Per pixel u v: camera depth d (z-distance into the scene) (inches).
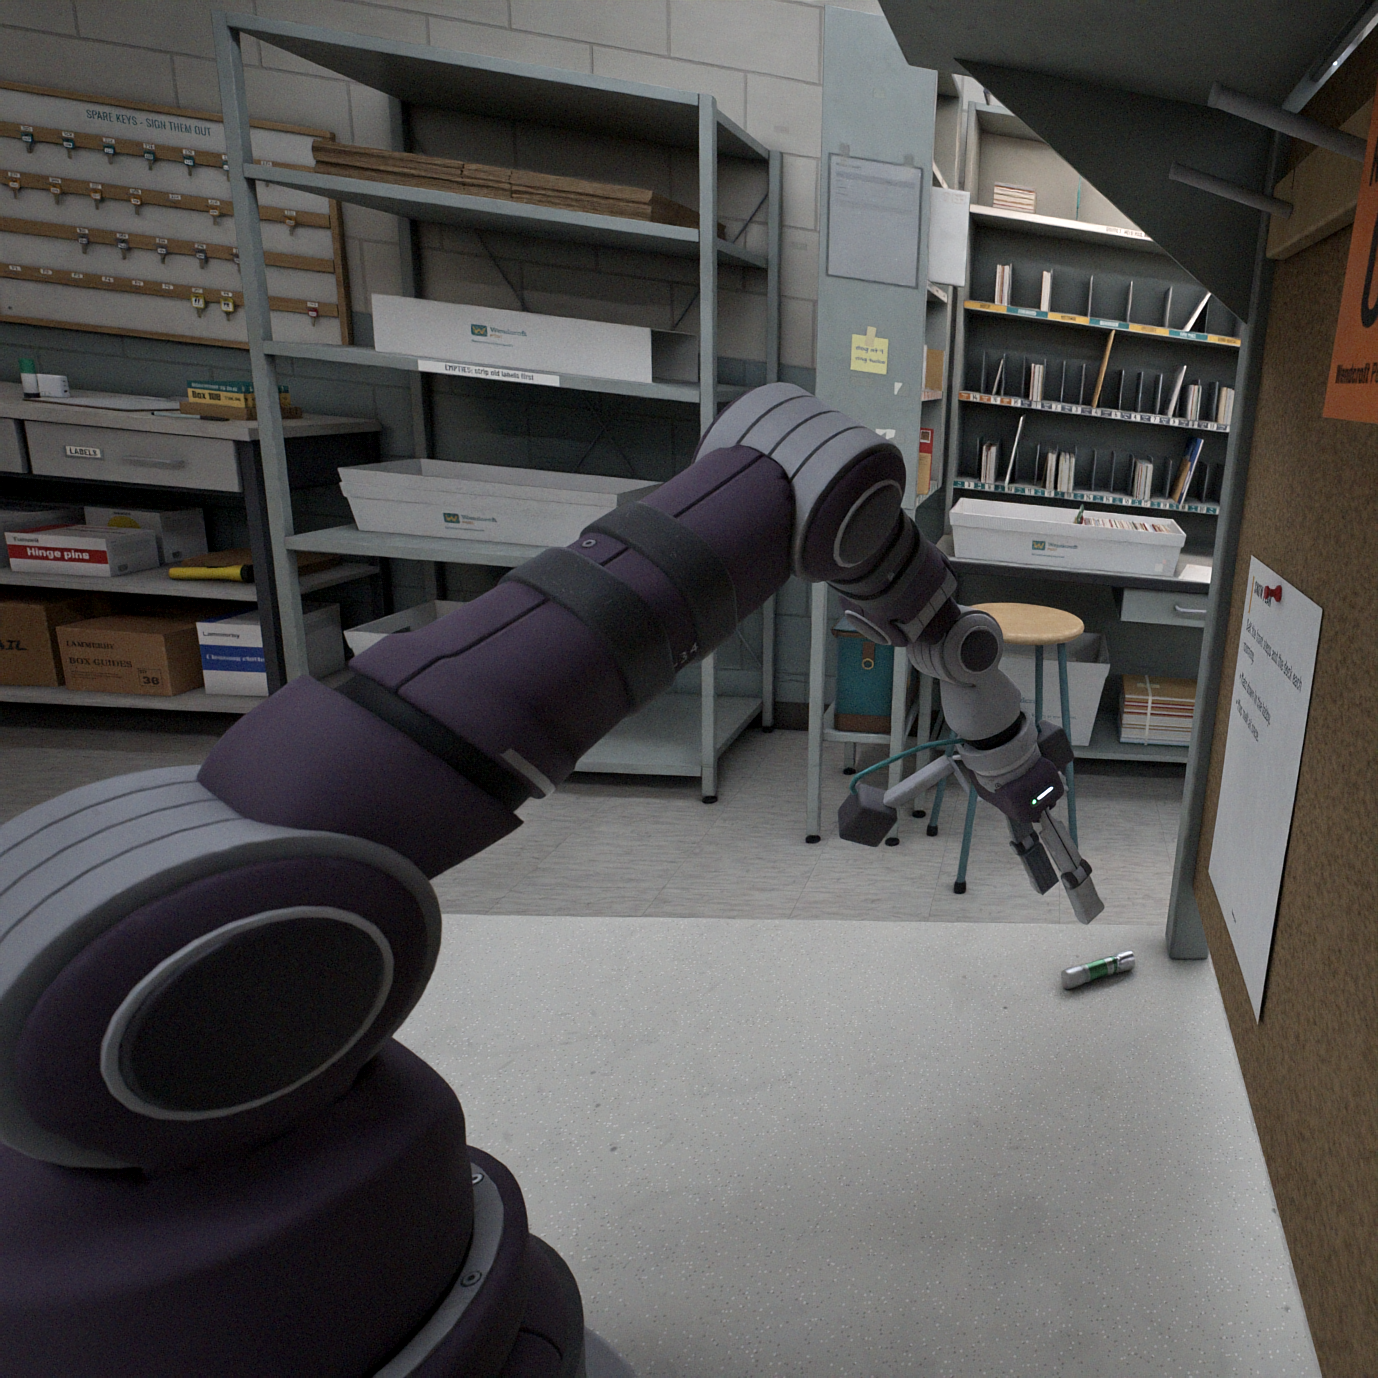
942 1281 15.95
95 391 97.77
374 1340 8.30
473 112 96.49
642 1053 20.14
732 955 23.72
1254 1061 17.63
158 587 89.28
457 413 104.34
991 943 25.58
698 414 108.40
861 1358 14.57
